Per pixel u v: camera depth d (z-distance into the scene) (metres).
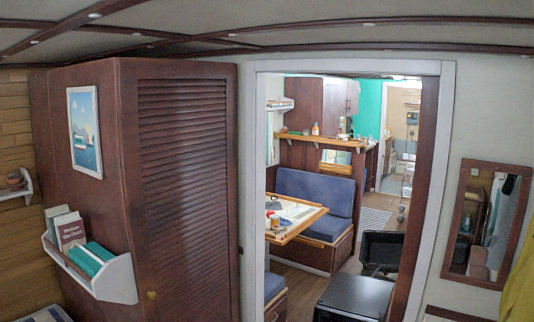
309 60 1.246
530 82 0.826
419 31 0.779
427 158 1.135
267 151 3.419
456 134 0.994
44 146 1.492
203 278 1.448
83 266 1.079
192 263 1.368
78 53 1.282
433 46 0.936
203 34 0.952
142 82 1.058
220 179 1.471
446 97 0.982
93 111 1.071
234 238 1.594
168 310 1.279
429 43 0.942
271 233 2.432
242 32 0.876
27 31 0.690
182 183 1.271
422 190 1.164
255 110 1.450
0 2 0.425
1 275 1.490
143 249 1.137
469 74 0.936
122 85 0.988
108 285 1.039
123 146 1.024
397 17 0.636
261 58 1.386
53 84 1.307
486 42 0.809
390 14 0.624
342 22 0.708
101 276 1.013
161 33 0.878
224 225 1.521
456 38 0.814
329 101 3.634
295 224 2.595
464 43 0.880
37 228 1.673
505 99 0.882
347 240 3.280
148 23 0.756
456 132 0.993
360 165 3.285
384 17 0.653
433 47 0.937
